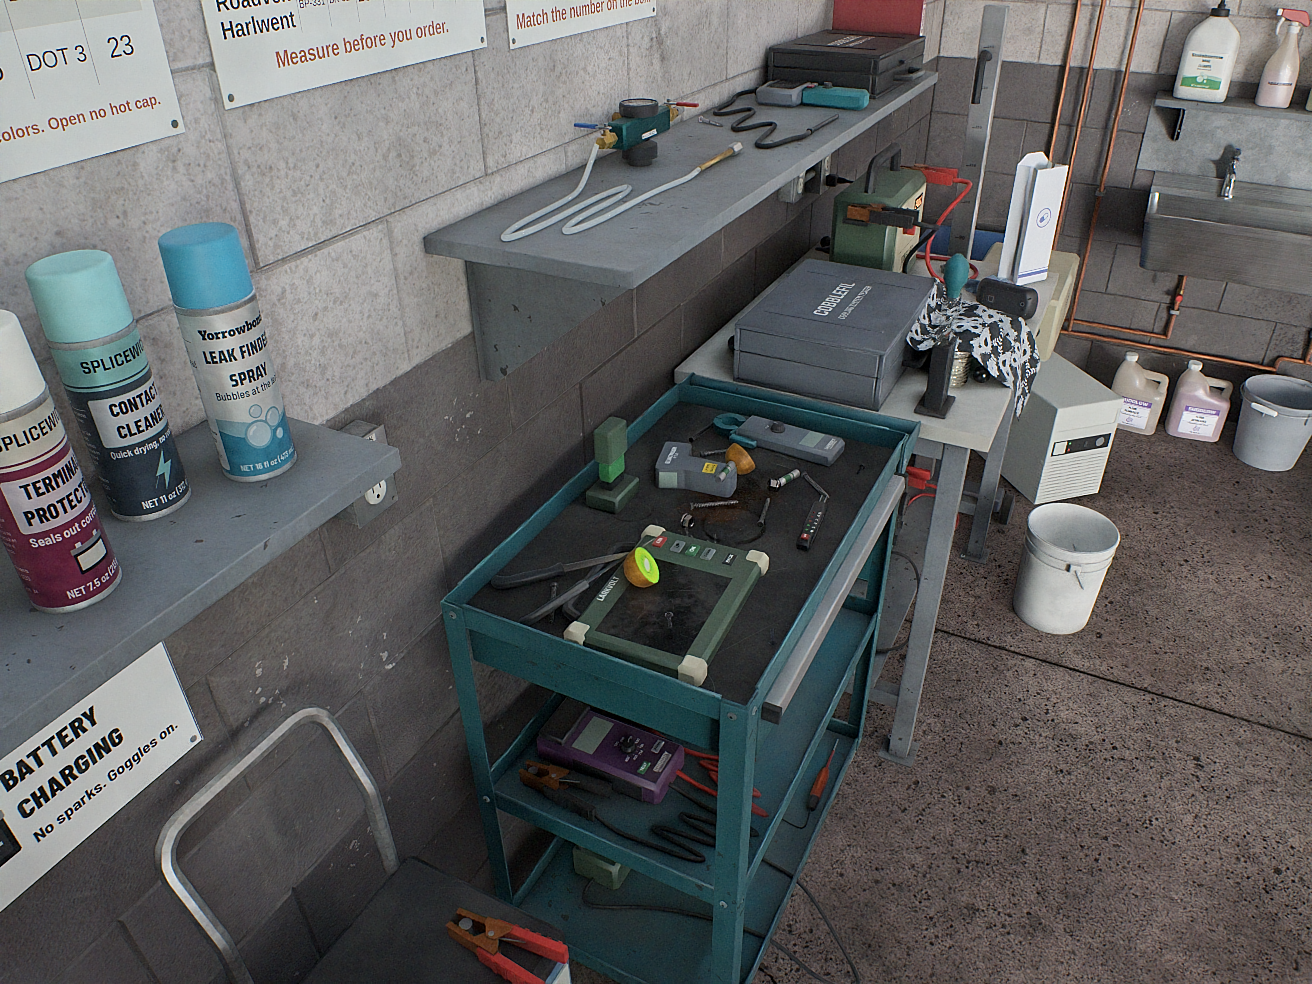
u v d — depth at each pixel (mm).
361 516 1127
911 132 3311
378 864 1417
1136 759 2188
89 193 774
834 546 1440
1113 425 2976
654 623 1251
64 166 749
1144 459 3326
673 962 1657
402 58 1055
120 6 753
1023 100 3338
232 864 1129
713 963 1442
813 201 2518
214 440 829
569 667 1297
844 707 2350
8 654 650
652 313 1801
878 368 1721
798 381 1812
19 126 707
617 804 1515
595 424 1706
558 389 1557
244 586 1043
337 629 1204
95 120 761
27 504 636
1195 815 2049
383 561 1255
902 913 1872
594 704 1313
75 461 667
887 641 2241
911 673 2063
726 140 1578
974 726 2288
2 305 732
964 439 1707
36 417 621
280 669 1127
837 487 1579
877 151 2978
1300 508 3053
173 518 791
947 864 1965
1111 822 2041
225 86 862
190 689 1011
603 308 1627
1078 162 3355
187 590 709
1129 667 2447
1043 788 2125
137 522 787
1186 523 2992
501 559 1403
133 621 679
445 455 1323
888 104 1835
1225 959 1764
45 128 726
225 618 1029
